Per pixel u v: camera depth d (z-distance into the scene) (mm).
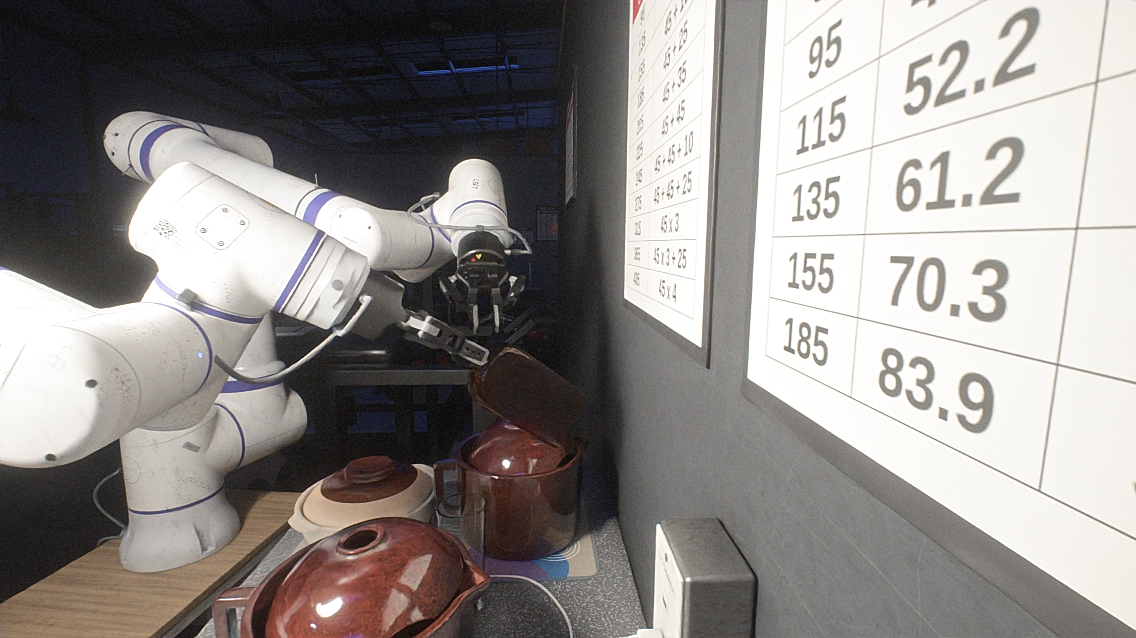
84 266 3095
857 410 203
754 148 302
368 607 424
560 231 3470
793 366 255
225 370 476
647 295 607
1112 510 112
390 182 8846
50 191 10376
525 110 19989
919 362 170
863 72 199
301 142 21160
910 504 175
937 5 161
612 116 932
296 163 20928
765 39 287
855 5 204
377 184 8838
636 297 677
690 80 430
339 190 24993
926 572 172
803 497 254
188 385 432
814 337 236
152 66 12494
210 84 14028
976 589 152
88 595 873
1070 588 121
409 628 597
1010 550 137
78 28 10230
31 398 320
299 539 801
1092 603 116
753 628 314
